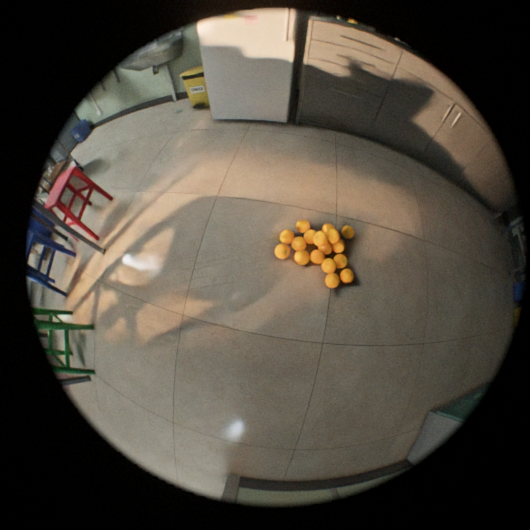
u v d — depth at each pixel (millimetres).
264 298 815
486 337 729
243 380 701
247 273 845
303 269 860
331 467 517
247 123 1176
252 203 952
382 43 371
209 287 818
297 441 598
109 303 753
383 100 771
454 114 556
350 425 624
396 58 429
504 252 1006
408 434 557
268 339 763
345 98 862
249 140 1107
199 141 1107
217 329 765
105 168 1063
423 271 881
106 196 889
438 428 431
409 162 1162
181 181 991
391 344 760
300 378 713
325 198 980
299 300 818
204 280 827
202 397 658
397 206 1001
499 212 1025
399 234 941
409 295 837
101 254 834
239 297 812
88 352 635
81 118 1095
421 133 872
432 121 726
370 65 538
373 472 446
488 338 724
